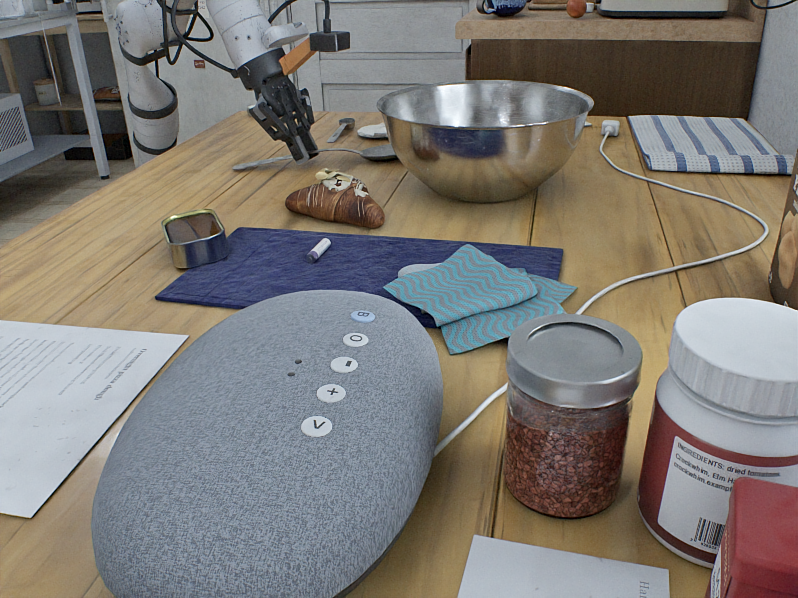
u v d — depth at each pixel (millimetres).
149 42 1185
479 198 837
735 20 1394
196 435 367
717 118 1174
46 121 4329
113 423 487
